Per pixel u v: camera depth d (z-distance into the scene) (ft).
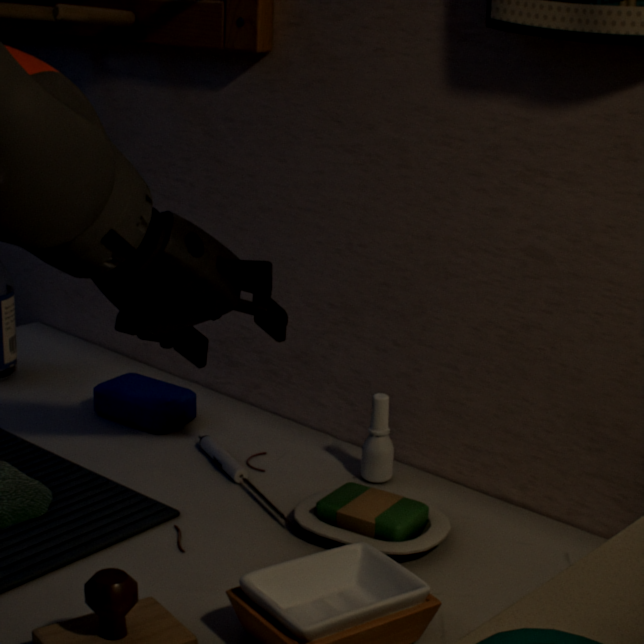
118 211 2.887
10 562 3.027
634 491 3.254
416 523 3.248
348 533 3.218
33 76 2.655
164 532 3.293
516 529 3.380
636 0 2.846
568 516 3.427
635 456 3.230
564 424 3.374
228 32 3.863
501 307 3.443
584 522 3.392
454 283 3.542
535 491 3.492
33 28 4.609
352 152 3.707
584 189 3.171
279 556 3.188
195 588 3.004
